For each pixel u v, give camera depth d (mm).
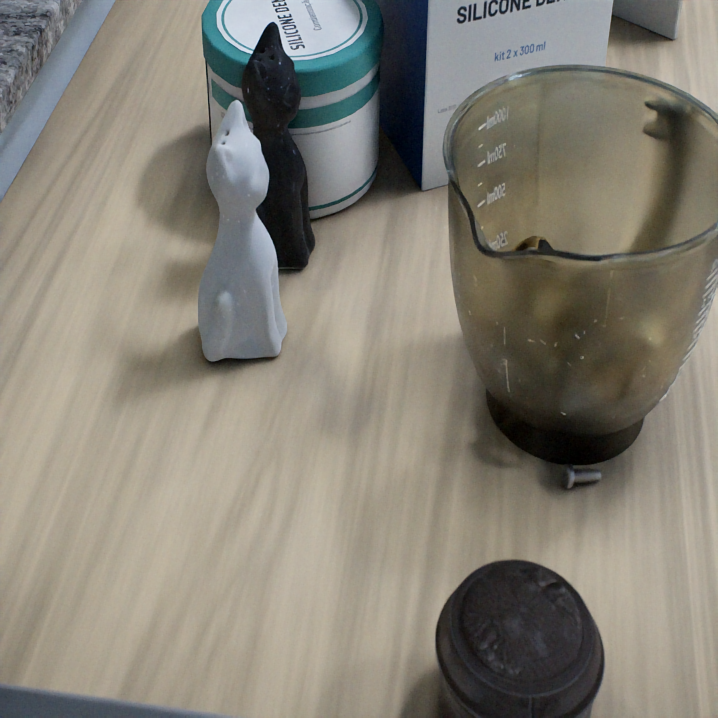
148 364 674
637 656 543
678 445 634
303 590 567
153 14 952
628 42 927
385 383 664
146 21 944
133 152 819
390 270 733
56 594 565
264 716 521
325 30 745
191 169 806
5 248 745
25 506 602
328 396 657
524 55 771
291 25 749
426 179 787
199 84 881
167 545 585
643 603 563
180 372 669
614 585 570
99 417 645
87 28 945
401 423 643
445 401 655
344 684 532
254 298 657
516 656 479
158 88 876
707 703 528
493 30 753
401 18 772
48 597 564
